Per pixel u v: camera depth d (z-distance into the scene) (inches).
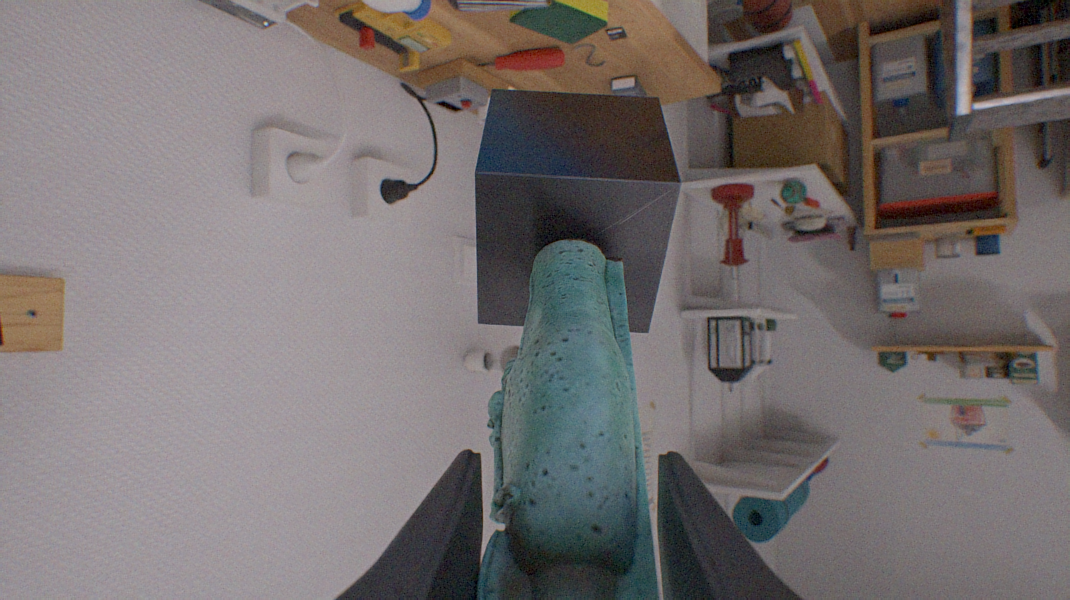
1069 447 98.89
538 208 5.36
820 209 96.31
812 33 105.04
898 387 111.13
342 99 30.73
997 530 103.17
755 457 93.53
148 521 27.47
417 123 42.45
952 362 107.15
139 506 27.19
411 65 34.98
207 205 30.15
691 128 89.40
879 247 105.65
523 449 3.49
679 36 36.57
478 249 5.66
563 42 32.92
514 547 3.45
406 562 2.57
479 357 44.41
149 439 27.61
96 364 26.02
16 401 23.80
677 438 80.41
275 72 33.51
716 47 84.58
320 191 33.88
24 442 23.96
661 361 76.92
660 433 75.79
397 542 2.71
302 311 34.32
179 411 28.71
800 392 119.50
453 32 34.34
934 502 107.76
